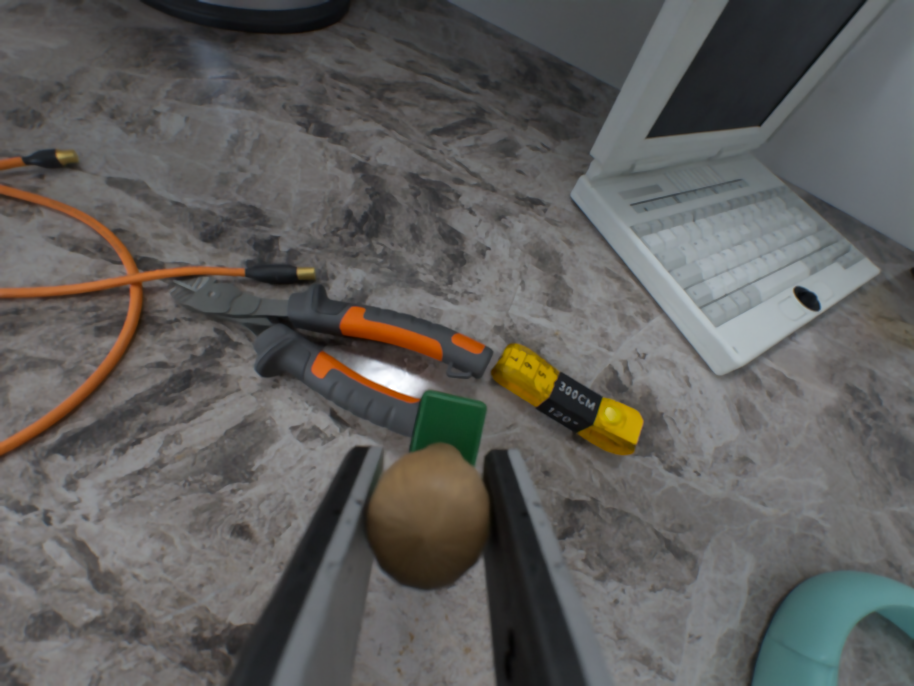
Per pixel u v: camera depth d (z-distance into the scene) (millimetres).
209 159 256
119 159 238
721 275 290
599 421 202
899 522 243
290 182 264
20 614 128
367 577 73
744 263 319
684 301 269
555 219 316
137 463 159
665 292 280
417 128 334
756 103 343
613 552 189
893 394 310
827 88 396
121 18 314
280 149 278
